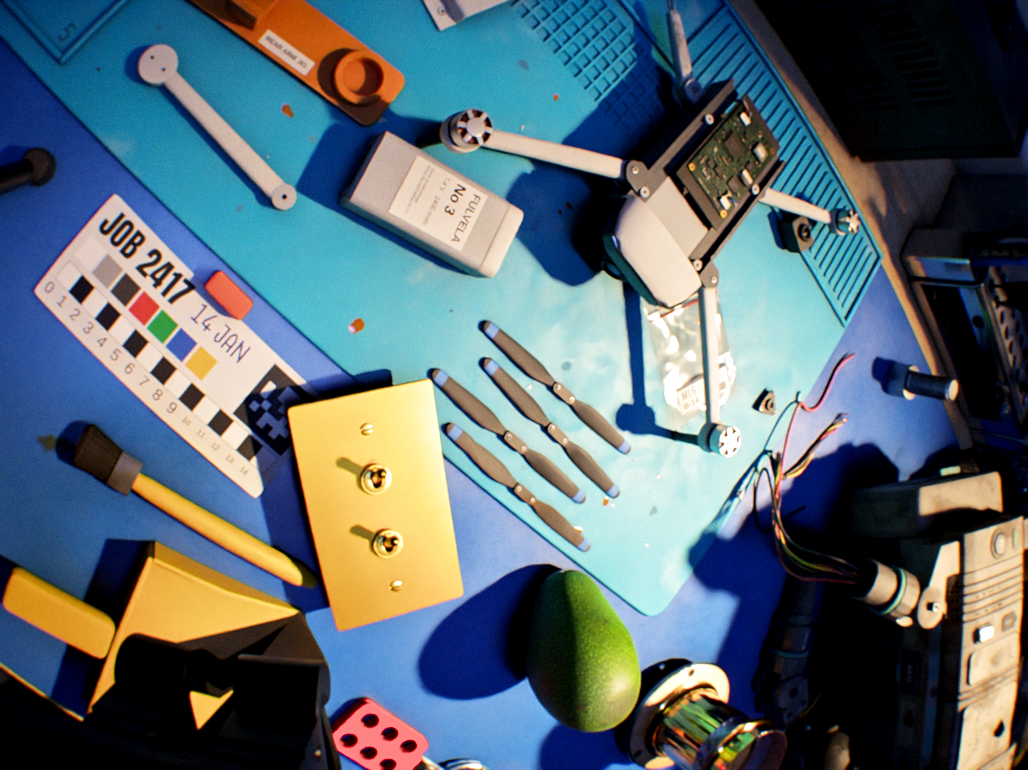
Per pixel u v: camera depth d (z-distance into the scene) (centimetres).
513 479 38.1
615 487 41.4
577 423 39.8
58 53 23.5
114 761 8.6
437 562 34.8
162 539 29.9
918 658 42.4
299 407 30.5
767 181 39.2
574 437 39.9
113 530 28.7
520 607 40.2
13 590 24.3
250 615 32.4
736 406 45.7
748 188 38.0
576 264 38.4
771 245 45.5
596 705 34.1
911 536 45.1
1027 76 37.2
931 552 41.9
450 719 39.0
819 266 48.1
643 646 45.5
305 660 13.7
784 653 50.0
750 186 38.1
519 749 41.9
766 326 46.1
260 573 32.6
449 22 32.6
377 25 31.1
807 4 40.7
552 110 36.3
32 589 24.9
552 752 43.3
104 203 26.6
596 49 37.1
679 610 46.6
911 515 45.3
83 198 26.1
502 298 36.5
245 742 11.4
